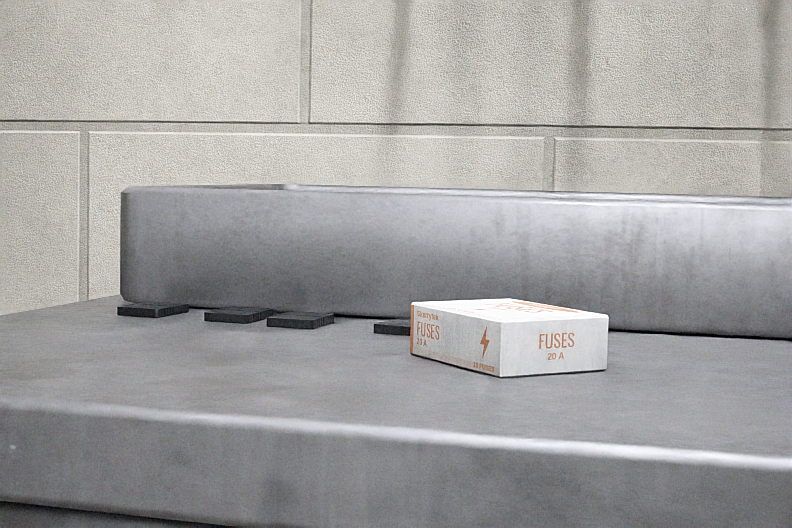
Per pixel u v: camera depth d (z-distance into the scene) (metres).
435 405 0.474
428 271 0.726
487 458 0.423
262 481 0.446
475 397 0.492
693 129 0.996
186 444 0.453
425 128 1.054
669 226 0.688
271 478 0.445
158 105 1.118
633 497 0.411
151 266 0.773
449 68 1.045
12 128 1.159
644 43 1.002
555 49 1.021
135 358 0.571
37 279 1.161
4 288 1.171
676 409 0.475
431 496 0.429
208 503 0.452
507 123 1.035
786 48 0.973
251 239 0.754
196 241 0.764
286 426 0.443
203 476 0.452
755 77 0.981
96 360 0.563
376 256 0.734
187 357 0.578
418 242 0.727
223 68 1.099
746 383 0.537
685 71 0.995
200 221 0.762
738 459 0.402
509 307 0.584
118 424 0.460
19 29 1.151
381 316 0.738
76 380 0.510
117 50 1.125
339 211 0.738
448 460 0.427
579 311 0.573
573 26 1.016
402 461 0.431
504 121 1.036
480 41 1.037
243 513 0.448
